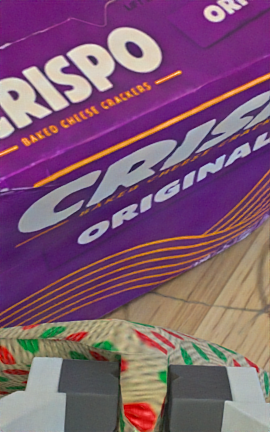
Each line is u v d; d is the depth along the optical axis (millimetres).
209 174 383
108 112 284
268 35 303
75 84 287
